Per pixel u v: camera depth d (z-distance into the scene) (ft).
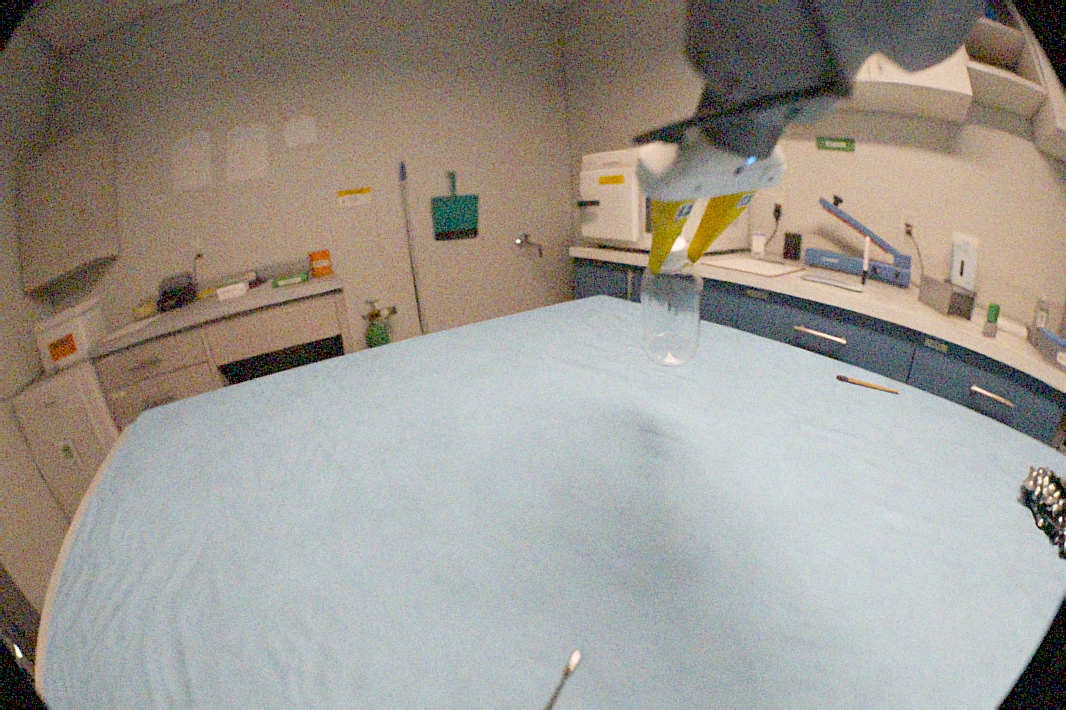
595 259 4.363
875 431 1.153
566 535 0.986
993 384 0.970
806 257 3.214
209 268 4.015
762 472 1.112
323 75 4.072
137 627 0.407
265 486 1.155
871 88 1.779
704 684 0.490
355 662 0.580
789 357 2.007
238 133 3.674
